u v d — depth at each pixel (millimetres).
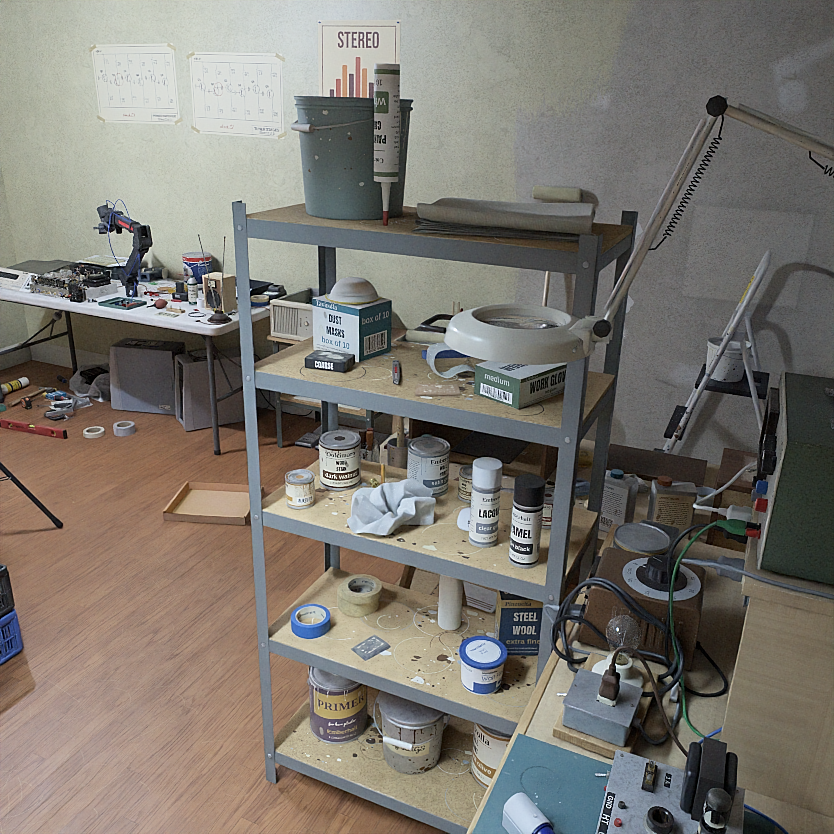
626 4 3404
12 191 5257
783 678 1086
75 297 4271
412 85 3906
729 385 3388
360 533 1856
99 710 2520
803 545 1045
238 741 2415
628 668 1319
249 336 1785
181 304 4322
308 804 2209
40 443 4376
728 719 1142
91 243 5117
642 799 1077
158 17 4373
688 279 3665
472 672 1889
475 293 4126
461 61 3770
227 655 2780
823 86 3207
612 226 1703
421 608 2227
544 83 3647
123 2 4434
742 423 3776
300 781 2281
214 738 2424
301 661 2063
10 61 4906
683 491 1988
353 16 3916
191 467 4147
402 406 1680
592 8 3463
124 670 2695
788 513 1039
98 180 4923
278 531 3569
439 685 1939
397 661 2017
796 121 3285
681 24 3343
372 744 2259
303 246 4465
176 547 3423
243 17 4162
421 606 2235
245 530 3570
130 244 4984
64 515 3653
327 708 2214
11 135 5100
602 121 3597
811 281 3455
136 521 3619
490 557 1774
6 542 3426
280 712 2532
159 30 4397
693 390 3771
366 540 1840
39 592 3096
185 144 4570
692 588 1409
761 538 1085
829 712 1075
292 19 4053
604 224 1727
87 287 4393
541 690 1352
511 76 3698
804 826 1111
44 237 5272
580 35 3518
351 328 1867
